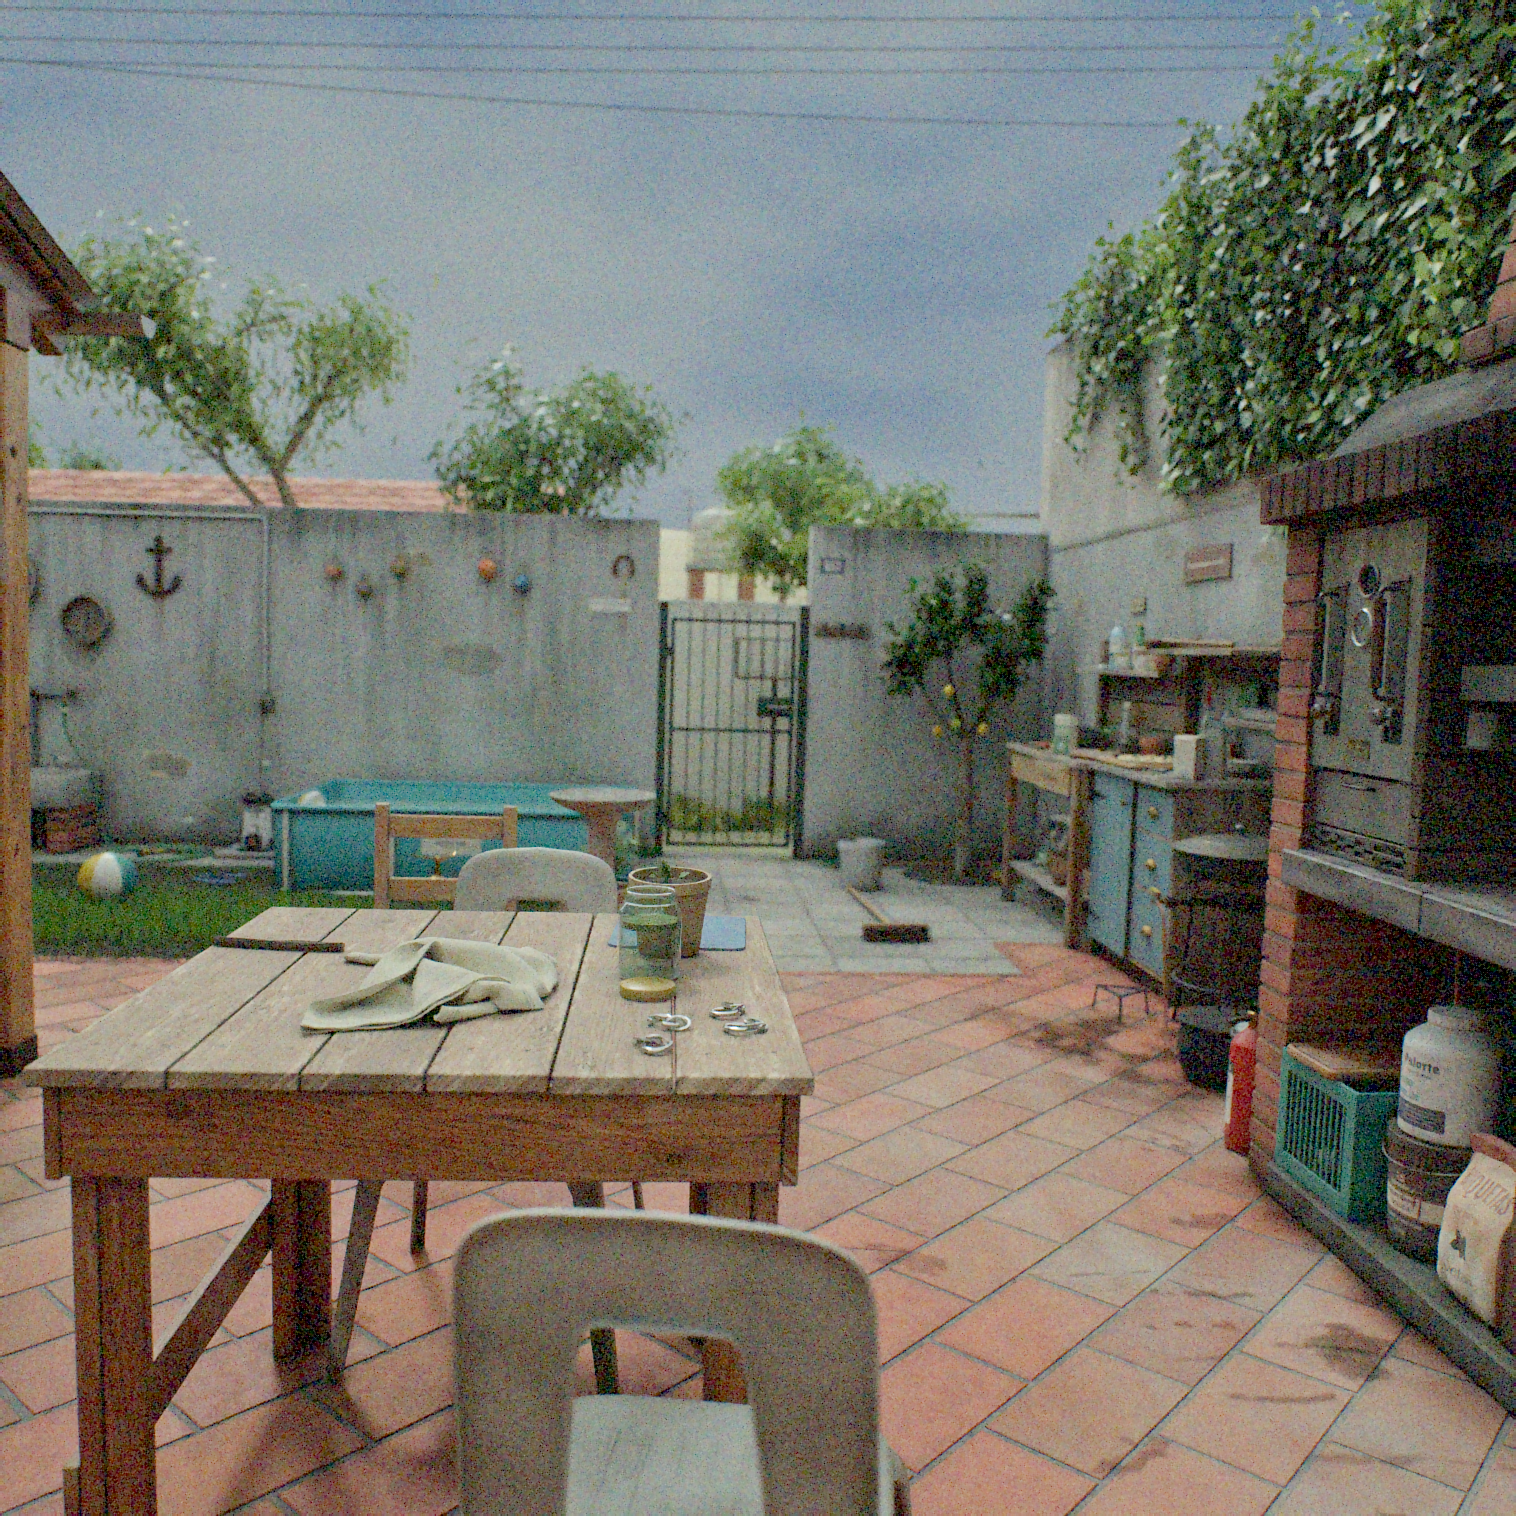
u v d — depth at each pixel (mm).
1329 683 3036
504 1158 1512
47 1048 4009
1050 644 8162
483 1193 3074
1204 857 4360
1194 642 5277
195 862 7441
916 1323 2523
